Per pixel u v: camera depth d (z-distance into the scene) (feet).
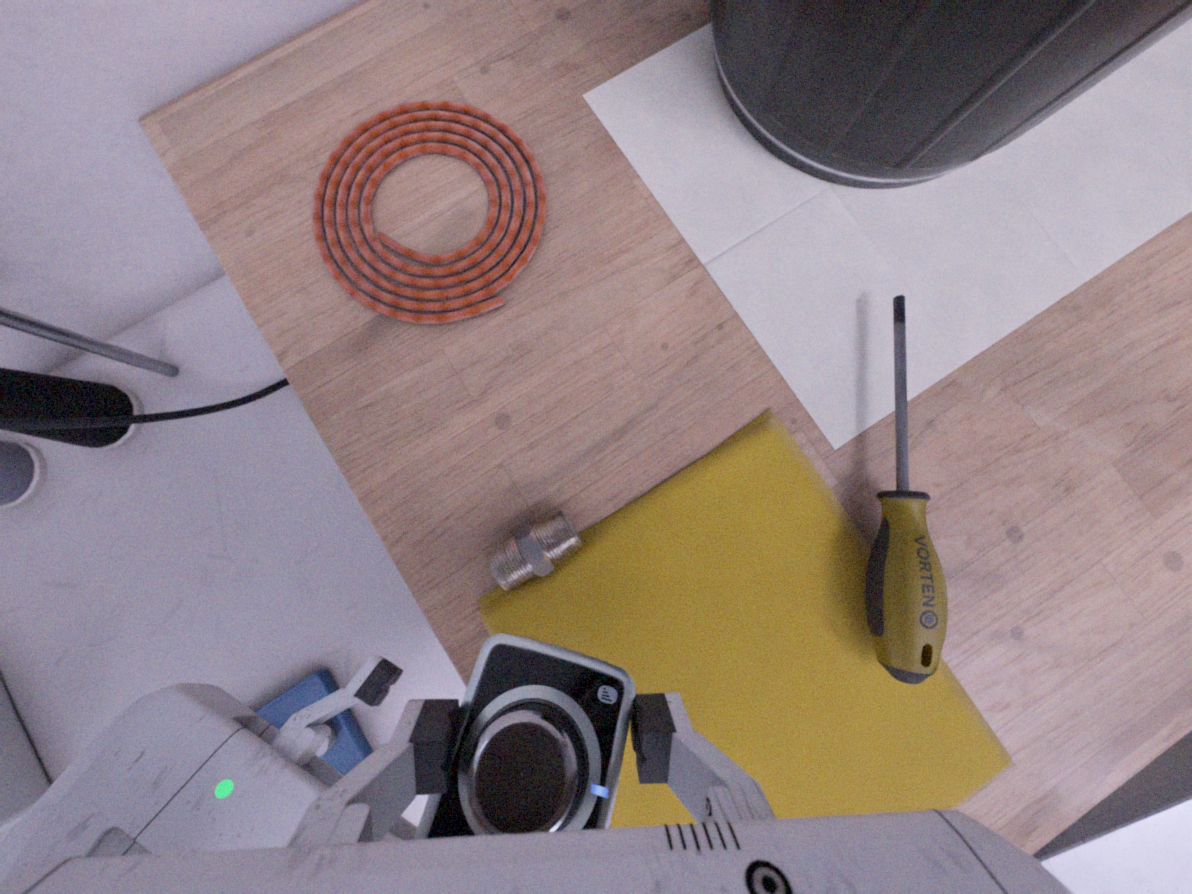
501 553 0.792
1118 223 0.962
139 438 1.348
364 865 0.260
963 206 0.964
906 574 0.755
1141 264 0.953
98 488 1.329
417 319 0.906
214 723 0.570
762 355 0.921
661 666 0.838
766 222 0.955
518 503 0.879
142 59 0.929
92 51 0.880
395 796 0.364
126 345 1.384
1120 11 0.552
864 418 0.905
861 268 0.944
